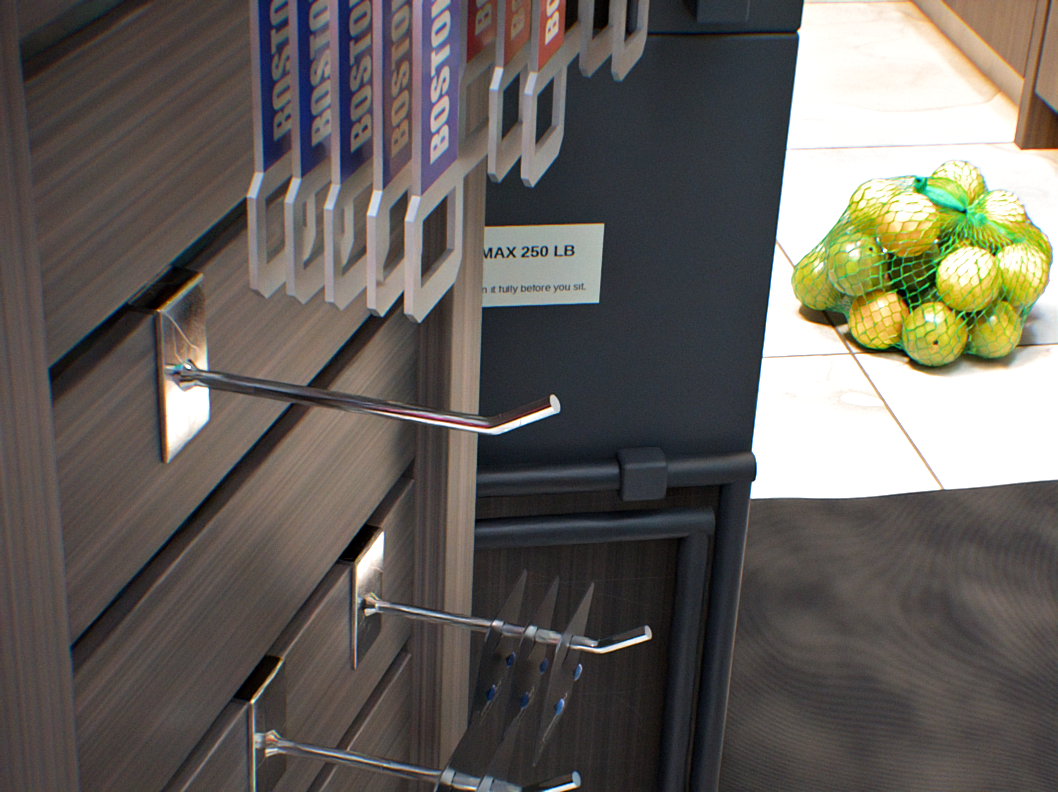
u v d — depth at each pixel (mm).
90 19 508
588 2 620
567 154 991
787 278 2684
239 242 596
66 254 502
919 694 1937
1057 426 2395
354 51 473
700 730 1169
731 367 1068
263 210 488
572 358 1047
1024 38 3061
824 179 2964
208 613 626
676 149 1001
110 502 549
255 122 479
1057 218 2893
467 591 848
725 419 1083
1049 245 2558
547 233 1009
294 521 680
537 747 745
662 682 1191
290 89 490
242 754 676
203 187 567
